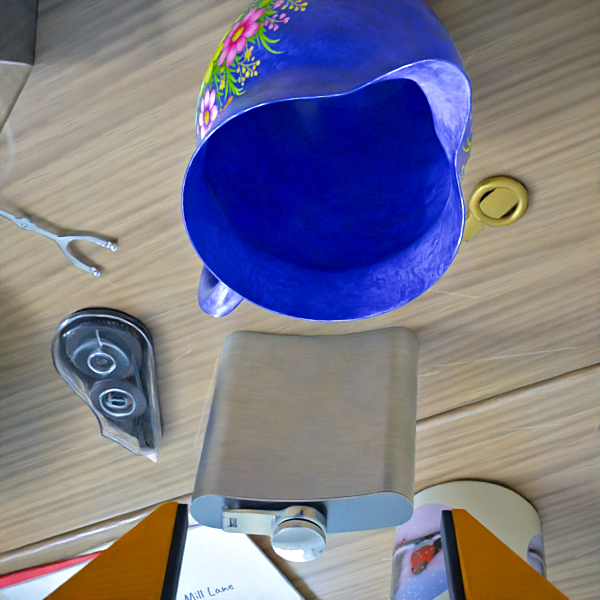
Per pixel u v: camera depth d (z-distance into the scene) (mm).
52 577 751
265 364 607
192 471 692
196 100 544
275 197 509
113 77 540
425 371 631
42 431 682
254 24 443
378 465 546
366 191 517
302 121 532
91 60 535
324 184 521
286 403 586
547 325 606
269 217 499
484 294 597
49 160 570
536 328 608
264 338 621
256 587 741
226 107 425
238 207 488
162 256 599
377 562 728
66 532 741
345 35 424
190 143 558
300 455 560
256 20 444
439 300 602
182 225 587
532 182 556
